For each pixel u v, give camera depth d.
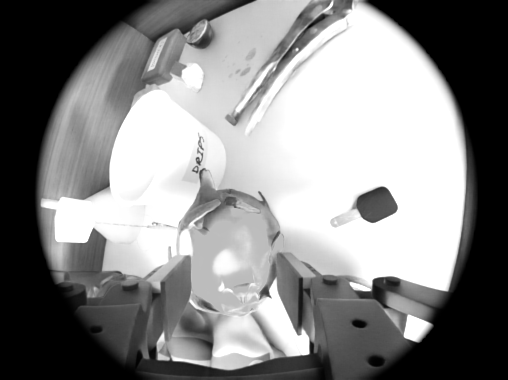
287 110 0.211
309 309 0.058
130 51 0.373
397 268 0.137
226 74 0.276
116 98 0.373
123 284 0.050
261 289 0.135
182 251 0.134
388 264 0.141
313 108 0.195
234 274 0.123
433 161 0.134
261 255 0.133
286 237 0.188
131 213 0.305
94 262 0.379
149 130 0.248
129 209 0.304
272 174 0.208
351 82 0.178
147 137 0.252
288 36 0.207
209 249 0.124
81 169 0.341
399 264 0.136
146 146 0.256
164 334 0.059
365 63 0.173
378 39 0.169
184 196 0.212
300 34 0.201
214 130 0.267
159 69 0.333
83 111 0.325
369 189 0.157
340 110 0.180
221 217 0.132
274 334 0.177
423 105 0.142
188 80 0.285
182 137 0.177
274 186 0.204
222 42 0.298
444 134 0.132
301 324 0.064
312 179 0.184
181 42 0.352
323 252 0.168
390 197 0.144
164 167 0.167
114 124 0.381
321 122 0.188
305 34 0.195
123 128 0.228
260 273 0.132
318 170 0.182
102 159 0.372
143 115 0.229
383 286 0.052
